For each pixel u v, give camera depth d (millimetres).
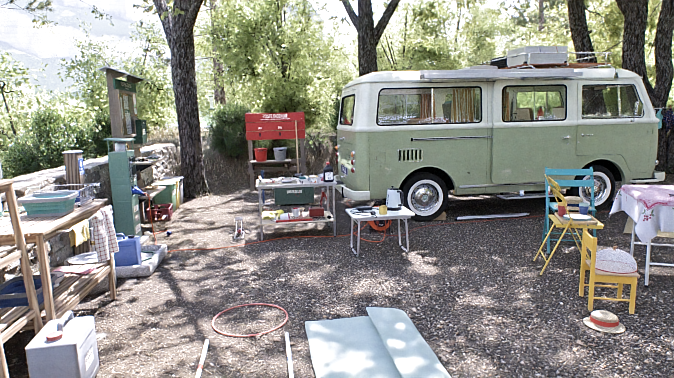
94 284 3263
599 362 2574
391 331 2858
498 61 6768
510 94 7520
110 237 3350
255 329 3077
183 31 7902
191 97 8181
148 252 4758
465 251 4703
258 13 12601
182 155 8302
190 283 3979
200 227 6049
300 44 12175
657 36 9675
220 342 2912
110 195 5552
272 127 8809
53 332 2316
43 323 2612
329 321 3128
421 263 4345
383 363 2582
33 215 2914
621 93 14866
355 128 5718
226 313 3348
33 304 2520
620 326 2946
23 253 2467
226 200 8004
